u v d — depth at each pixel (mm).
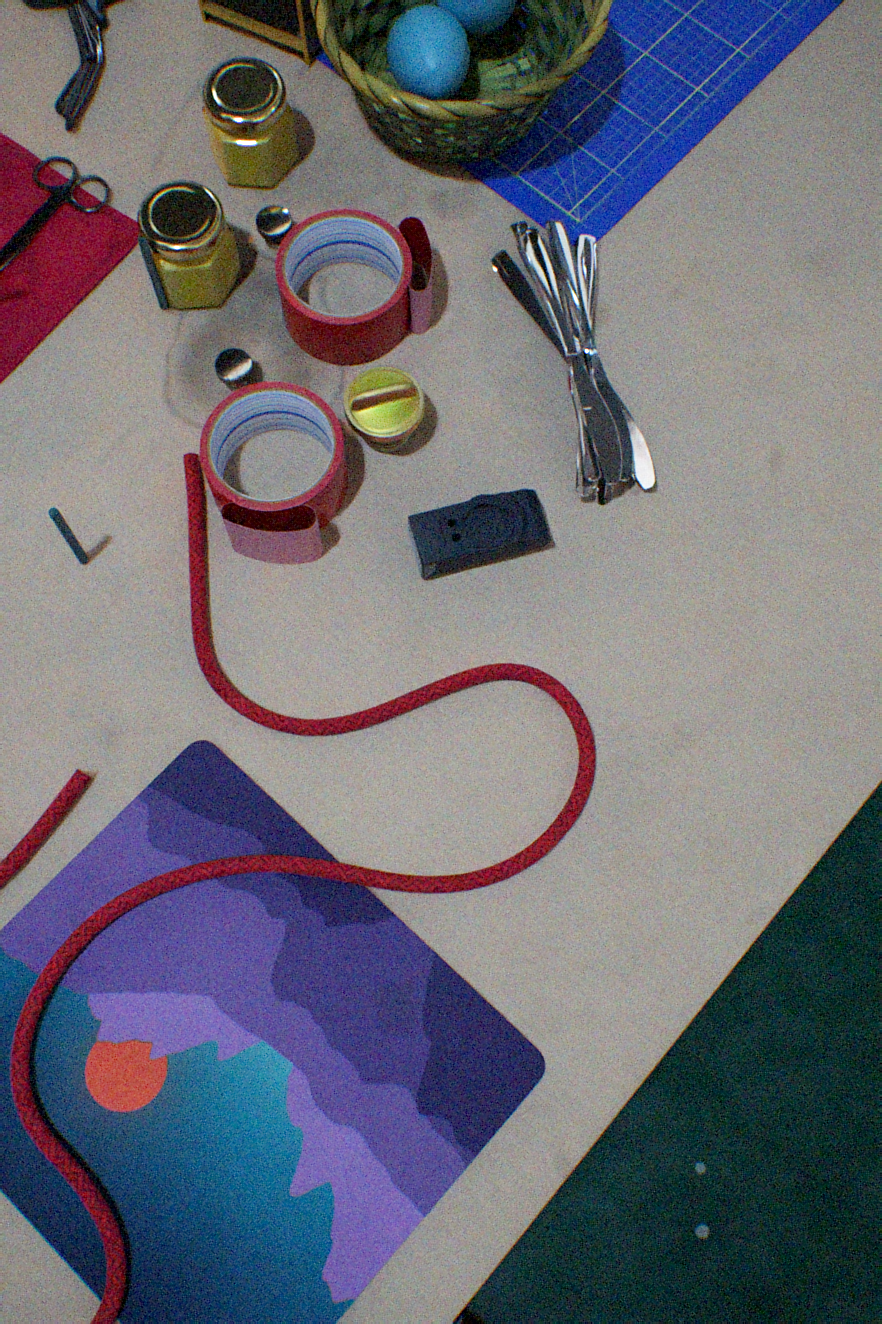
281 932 735
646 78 938
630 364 864
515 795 766
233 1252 680
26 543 813
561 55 904
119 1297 664
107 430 840
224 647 793
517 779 769
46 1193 688
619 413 828
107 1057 711
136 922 735
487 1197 694
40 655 789
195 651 783
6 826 754
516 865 742
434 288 880
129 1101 704
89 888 741
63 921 734
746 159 920
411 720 780
